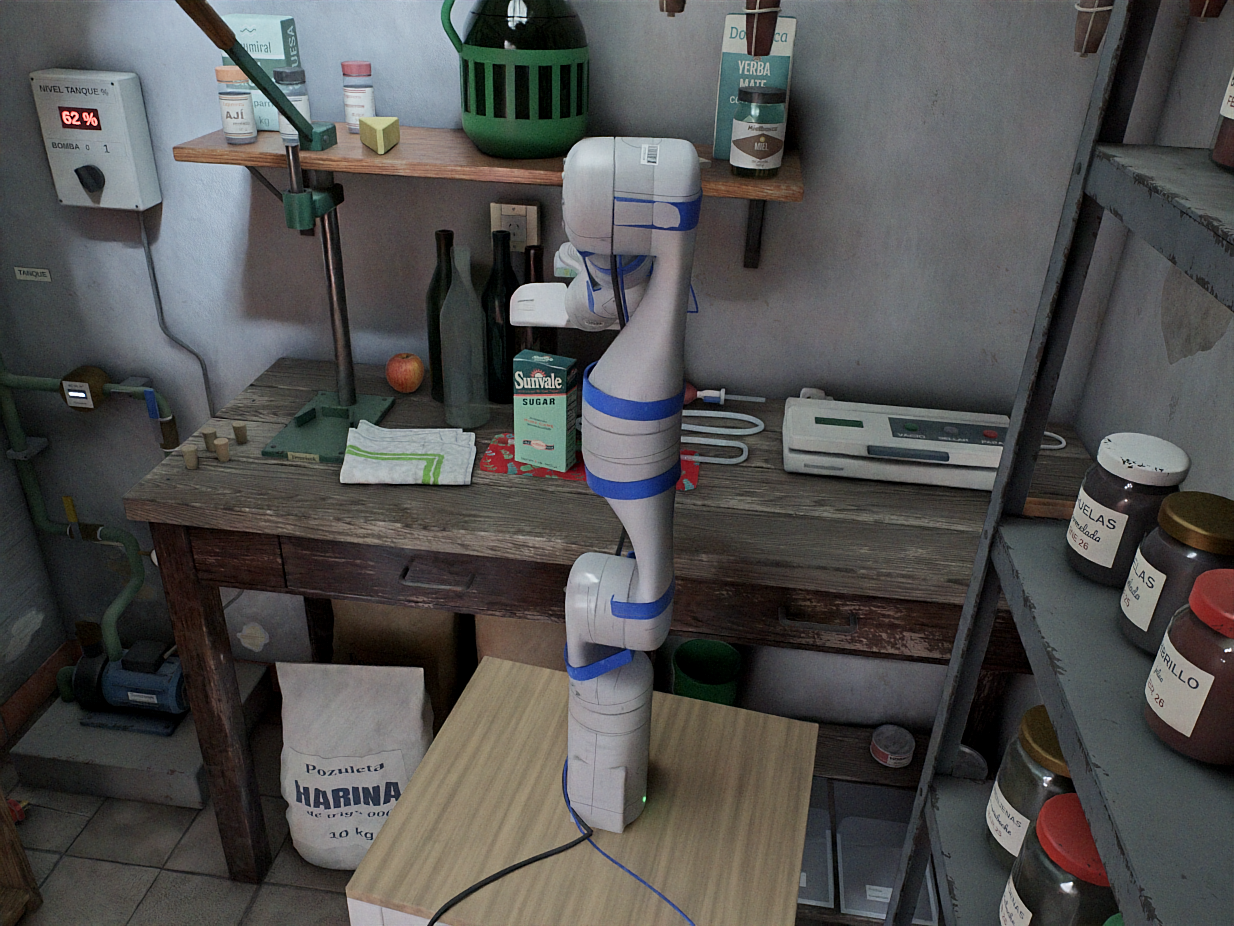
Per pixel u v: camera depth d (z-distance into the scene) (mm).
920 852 1089
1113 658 703
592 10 1531
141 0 1610
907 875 1071
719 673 2052
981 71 1502
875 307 1696
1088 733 636
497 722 1256
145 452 2036
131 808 1997
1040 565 805
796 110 1562
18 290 1894
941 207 1604
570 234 783
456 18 1562
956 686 975
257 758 2127
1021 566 803
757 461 1579
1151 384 1447
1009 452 831
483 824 1113
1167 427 1383
